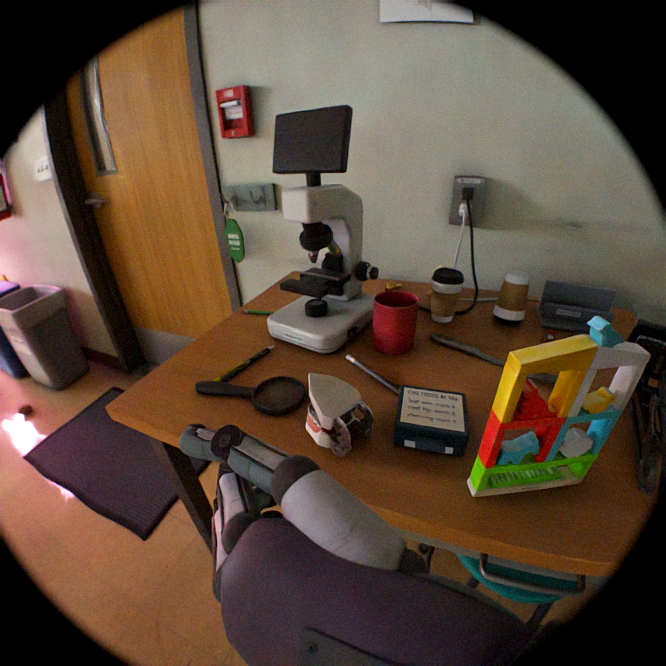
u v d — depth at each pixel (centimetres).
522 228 76.9
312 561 9.4
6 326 157.9
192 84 87.9
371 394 50.9
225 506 13.5
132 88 108.0
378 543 9.7
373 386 52.5
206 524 71.8
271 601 9.1
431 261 90.6
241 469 13.9
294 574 9.2
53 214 147.4
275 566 9.5
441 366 56.2
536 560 29.4
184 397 52.5
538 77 58.6
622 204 64.2
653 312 41.7
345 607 8.2
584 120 59.1
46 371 170.9
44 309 160.4
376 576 8.7
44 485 122.7
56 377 175.5
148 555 99.9
